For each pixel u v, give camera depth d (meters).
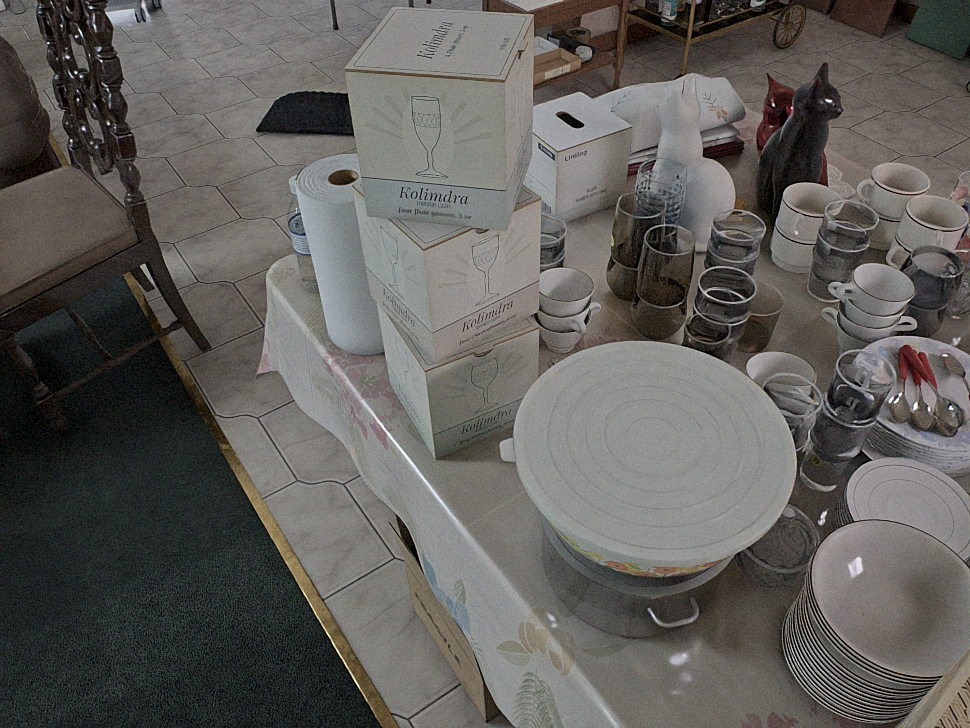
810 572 0.790
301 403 1.415
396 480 1.165
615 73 3.367
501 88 0.746
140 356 2.337
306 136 3.236
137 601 1.768
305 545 1.864
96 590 1.789
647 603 0.830
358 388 1.178
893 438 1.004
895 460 0.985
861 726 0.812
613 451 0.795
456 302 0.923
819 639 0.789
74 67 1.948
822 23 3.931
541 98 3.414
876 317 1.096
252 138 3.239
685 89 1.272
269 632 1.710
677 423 0.818
